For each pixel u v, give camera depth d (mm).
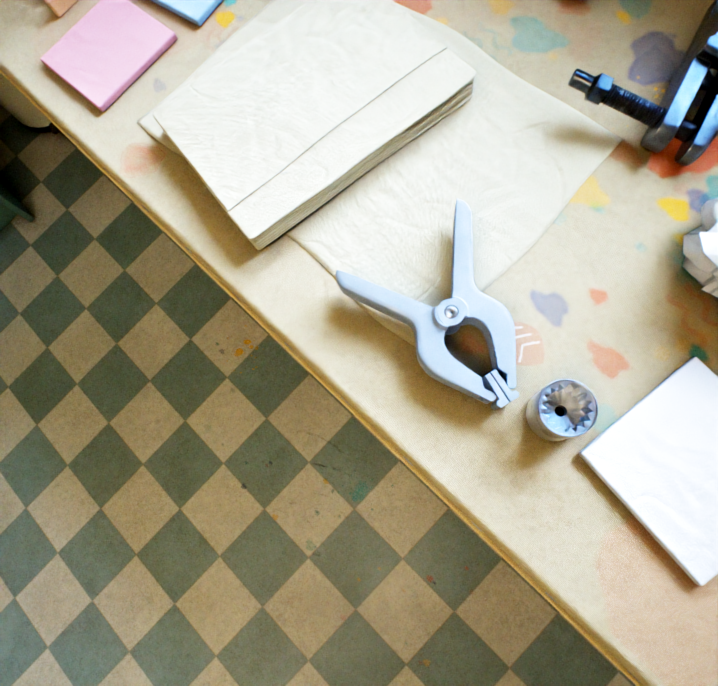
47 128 1686
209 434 1358
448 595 1176
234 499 1306
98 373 1453
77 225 1592
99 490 1367
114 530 1334
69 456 1405
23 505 1390
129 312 1486
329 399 1332
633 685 1077
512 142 462
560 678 1101
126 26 560
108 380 1443
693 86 407
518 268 434
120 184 544
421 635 1164
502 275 434
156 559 1298
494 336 391
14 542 1368
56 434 1427
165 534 1311
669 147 439
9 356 1514
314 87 472
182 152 480
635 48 468
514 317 424
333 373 436
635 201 432
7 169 1696
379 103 460
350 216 469
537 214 442
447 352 393
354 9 492
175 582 1277
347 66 472
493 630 1144
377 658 1166
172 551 1297
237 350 1404
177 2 557
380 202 468
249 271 472
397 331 435
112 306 1500
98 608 1290
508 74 481
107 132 539
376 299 409
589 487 384
